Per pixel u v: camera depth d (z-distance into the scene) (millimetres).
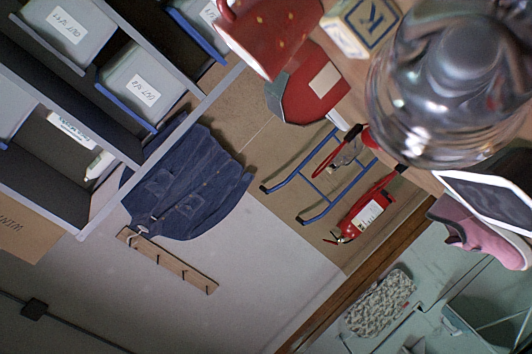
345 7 302
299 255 2881
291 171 2616
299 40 430
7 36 1886
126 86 1739
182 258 2598
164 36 2099
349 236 2757
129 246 2351
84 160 2196
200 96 1815
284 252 2831
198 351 2908
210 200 2439
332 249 2954
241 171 2459
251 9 406
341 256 3004
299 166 2381
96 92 2095
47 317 2456
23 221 1814
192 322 2801
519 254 548
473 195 432
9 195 1716
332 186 2756
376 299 3169
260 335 3037
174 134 1836
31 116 2042
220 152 2355
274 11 405
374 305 3196
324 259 2965
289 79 557
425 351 3730
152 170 2276
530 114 286
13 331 2420
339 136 2634
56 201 1911
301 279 2966
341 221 2811
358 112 706
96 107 2084
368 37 309
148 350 2771
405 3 296
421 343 3613
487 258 3530
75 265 2393
